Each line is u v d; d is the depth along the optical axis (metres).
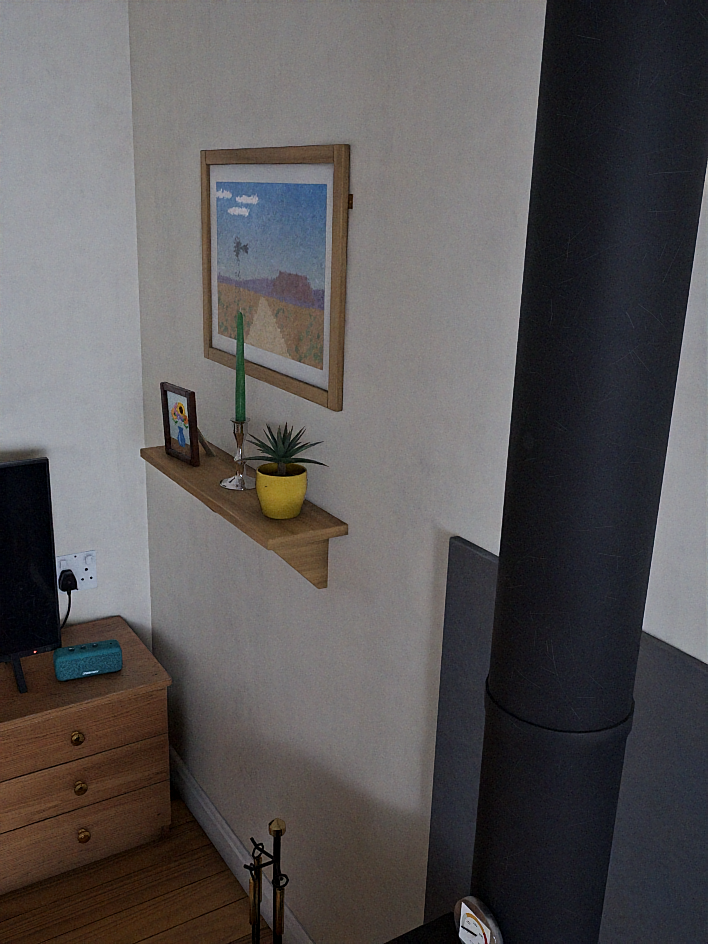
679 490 1.045
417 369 1.446
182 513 2.432
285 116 1.692
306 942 2.085
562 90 0.653
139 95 2.296
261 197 1.796
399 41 1.374
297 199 1.678
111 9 2.263
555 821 0.803
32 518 2.253
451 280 1.344
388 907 1.759
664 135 0.634
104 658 2.354
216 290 2.037
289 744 2.047
